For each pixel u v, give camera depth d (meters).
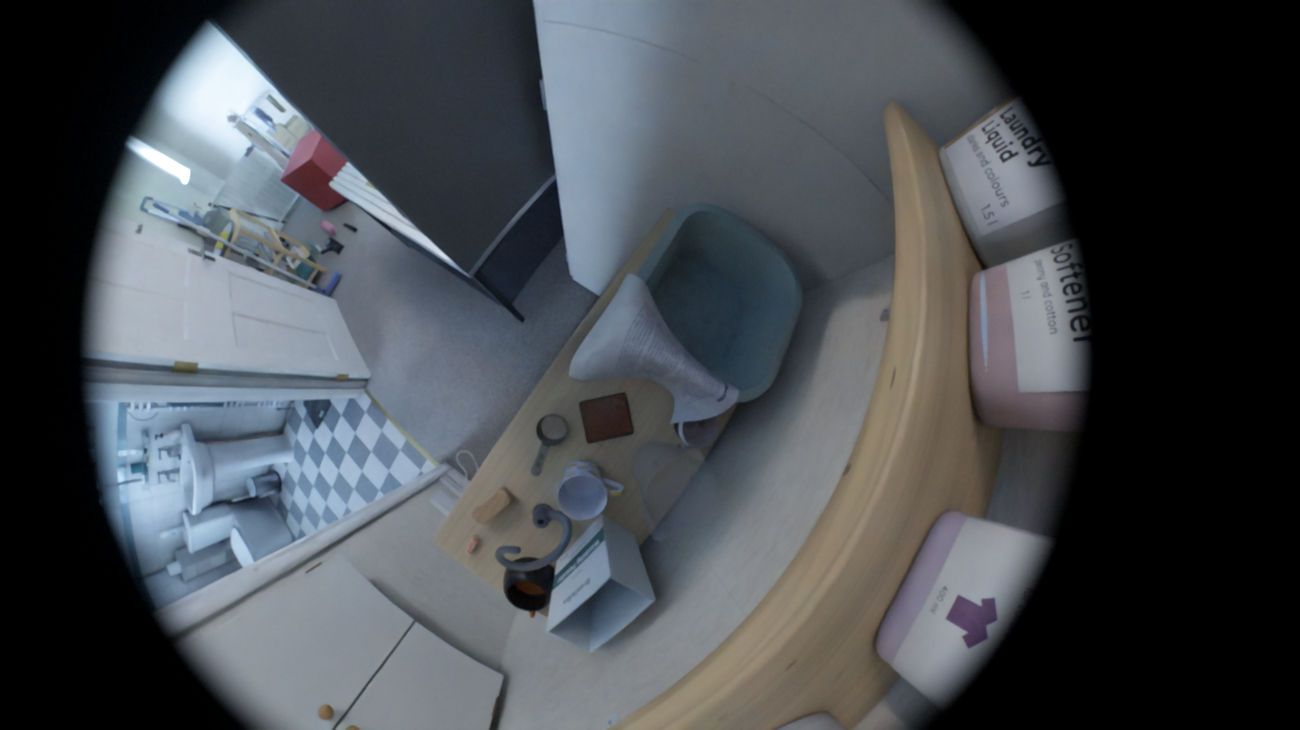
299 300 1.029
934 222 0.064
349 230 1.486
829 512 0.062
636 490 0.424
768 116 0.219
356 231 1.475
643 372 0.418
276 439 1.160
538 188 0.701
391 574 0.510
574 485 0.421
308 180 1.120
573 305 1.396
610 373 0.432
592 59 0.271
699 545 0.314
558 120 0.440
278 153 1.054
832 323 0.321
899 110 0.084
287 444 1.222
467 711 0.218
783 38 0.122
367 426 1.296
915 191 0.068
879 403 0.065
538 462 0.398
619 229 0.722
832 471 0.200
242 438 0.881
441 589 0.581
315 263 1.343
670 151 0.379
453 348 1.363
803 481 0.230
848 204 0.236
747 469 0.339
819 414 0.265
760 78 0.181
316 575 0.282
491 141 0.427
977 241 0.058
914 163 0.071
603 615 0.283
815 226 0.310
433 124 0.295
